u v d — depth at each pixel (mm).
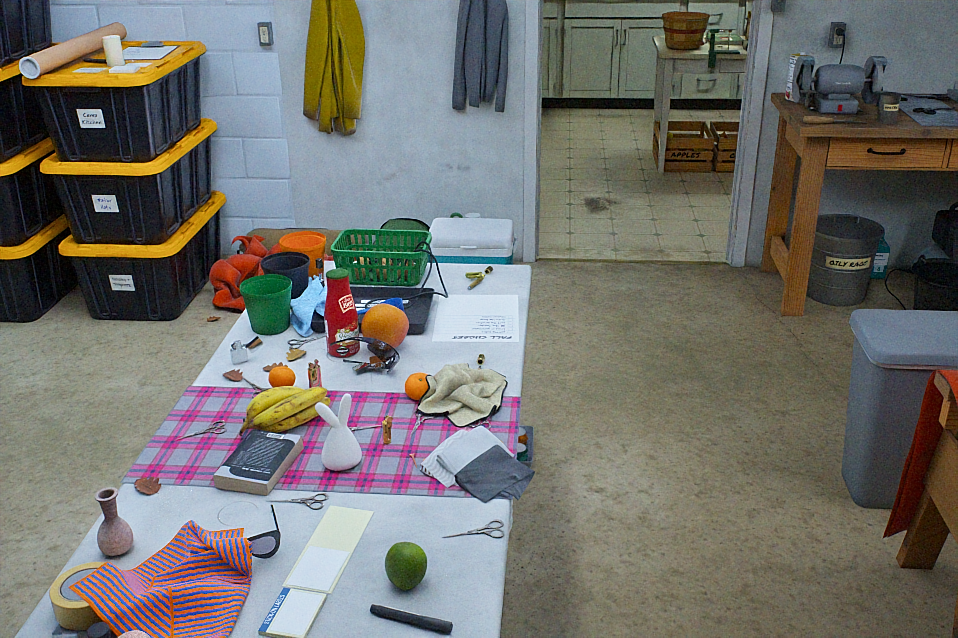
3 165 3850
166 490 1837
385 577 1610
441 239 4130
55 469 3186
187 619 1515
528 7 4203
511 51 4303
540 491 3044
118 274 4072
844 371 3713
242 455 1883
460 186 4601
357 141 4547
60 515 2964
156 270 4046
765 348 3891
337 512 1768
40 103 3768
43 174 4183
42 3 4162
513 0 4207
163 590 1525
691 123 6274
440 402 2110
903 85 4223
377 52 4356
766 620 2525
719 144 5905
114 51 3847
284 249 2650
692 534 2845
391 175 4607
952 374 2214
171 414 2083
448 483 1838
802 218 3958
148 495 1823
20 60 3627
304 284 2554
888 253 4443
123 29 4323
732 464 3164
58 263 4329
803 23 4146
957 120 3780
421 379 2115
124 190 3901
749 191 4478
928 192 4420
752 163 4420
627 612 2558
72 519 2945
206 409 2100
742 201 4502
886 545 2789
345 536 1706
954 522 2318
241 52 4408
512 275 2743
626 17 7115
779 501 2983
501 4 4123
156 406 3542
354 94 4370
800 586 2639
